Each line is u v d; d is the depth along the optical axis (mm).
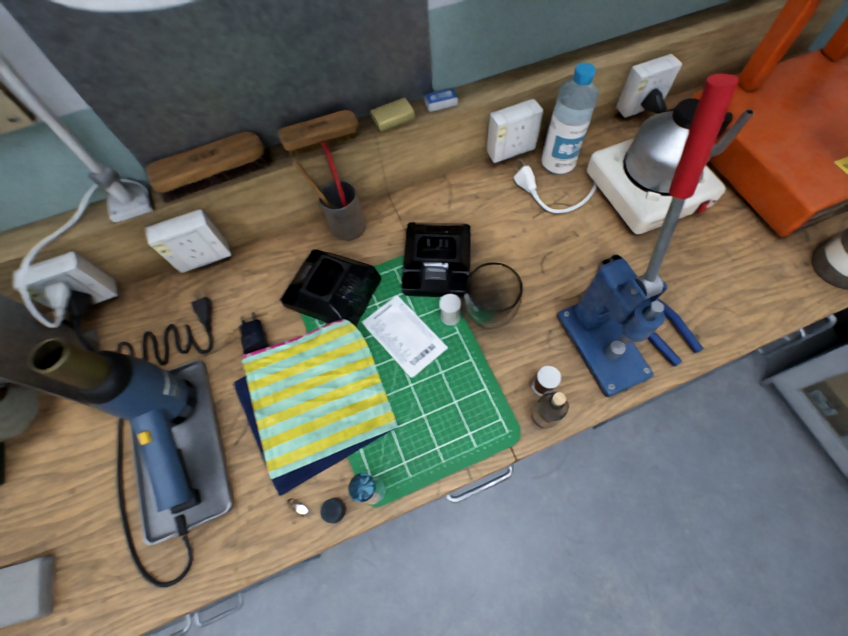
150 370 543
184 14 489
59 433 623
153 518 569
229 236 726
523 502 1358
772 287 696
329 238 757
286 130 644
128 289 723
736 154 739
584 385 635
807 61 798
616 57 747
